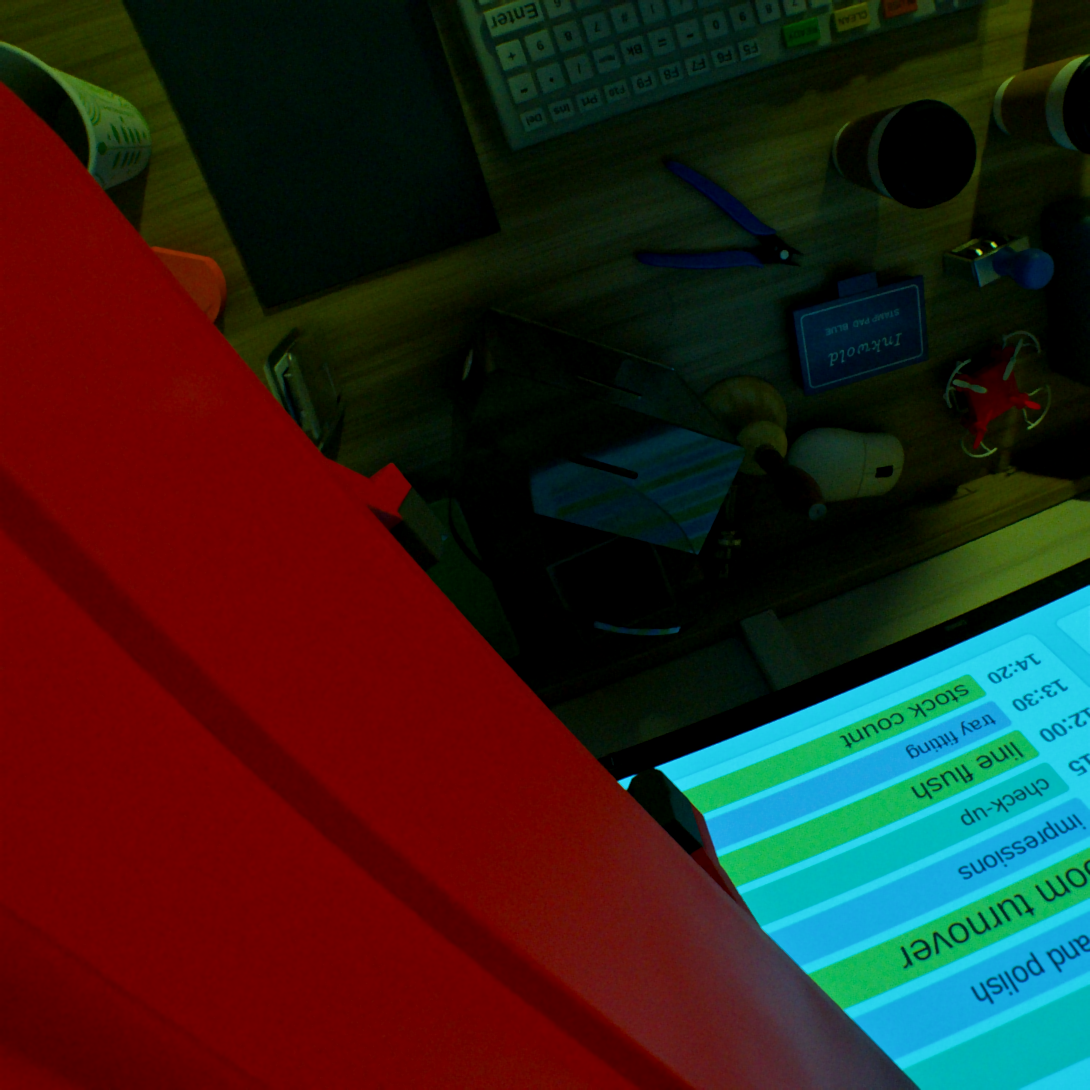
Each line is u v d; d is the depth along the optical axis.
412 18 0.431
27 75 0.363
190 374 0.054
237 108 0.431
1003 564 0.601
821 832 0.343
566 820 0.063
